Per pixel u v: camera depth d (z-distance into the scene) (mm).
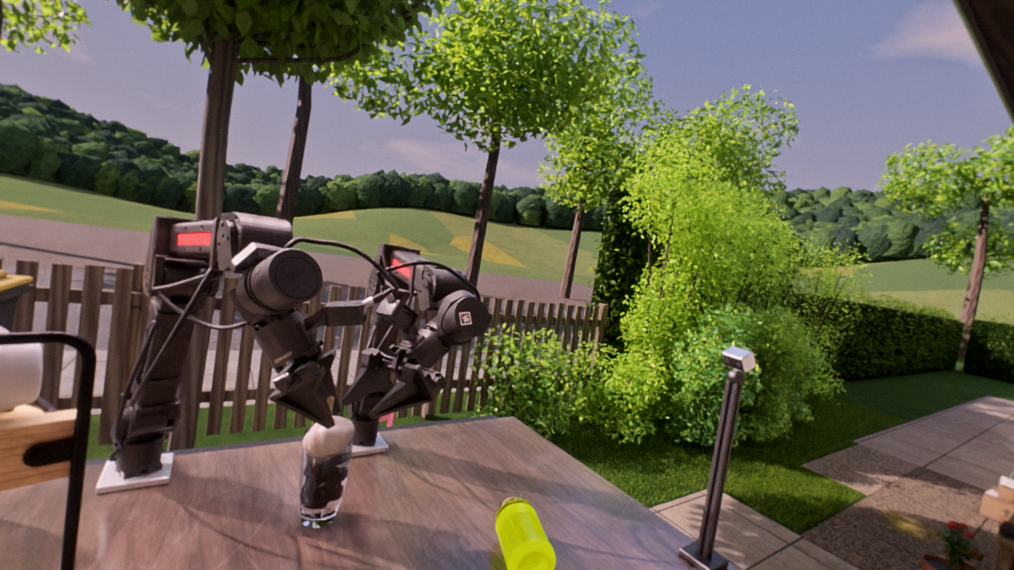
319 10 1908
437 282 682
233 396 2536
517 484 913
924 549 2537
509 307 3564
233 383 3461
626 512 869
